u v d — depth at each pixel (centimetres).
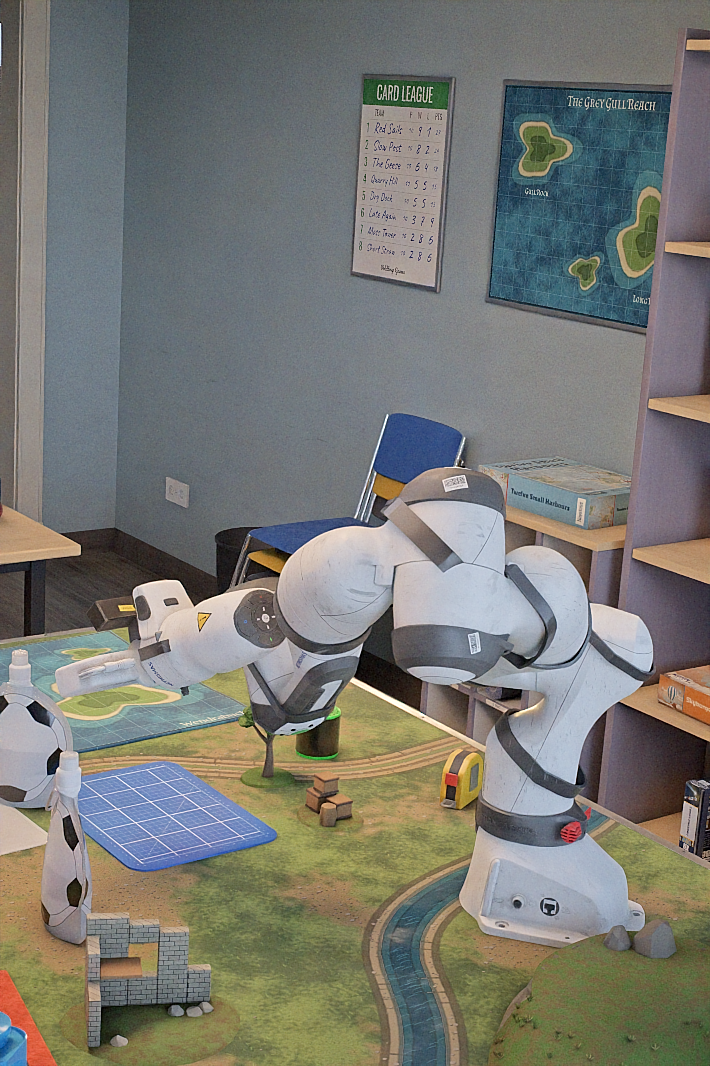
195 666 194.0
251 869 209.3
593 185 442.9
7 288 641.4
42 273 637.5
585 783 199.0
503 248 474.1
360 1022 175.9
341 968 186.7
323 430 557.6
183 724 254.9
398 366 521.2
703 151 378.3
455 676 163.0
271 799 230.6
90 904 190.3
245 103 576.9
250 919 196.5
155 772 236.6
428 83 493.9
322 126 541.7
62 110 629.3
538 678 192.5
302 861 212.4
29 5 610.3
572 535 405.4
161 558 655.1
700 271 386.9
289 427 573.9
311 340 558.3
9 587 628.6
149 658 196.3
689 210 380.1
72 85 629.3
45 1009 174.6
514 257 470.7
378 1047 171.4
